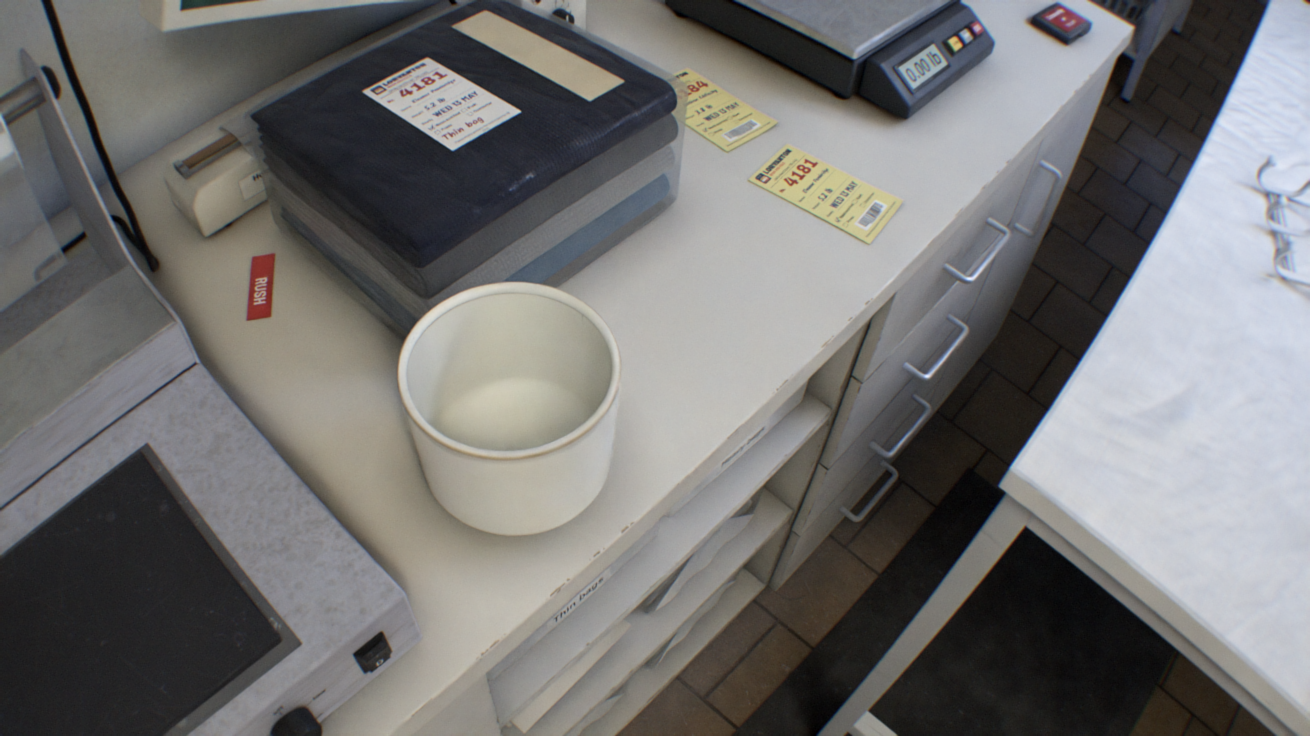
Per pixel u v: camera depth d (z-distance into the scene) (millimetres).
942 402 1751
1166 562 662
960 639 1535
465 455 582
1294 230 908
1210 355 802
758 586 1512
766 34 1039
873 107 1022
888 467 1548
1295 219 951
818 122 999
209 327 817
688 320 816
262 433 745
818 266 858
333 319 821
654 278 848
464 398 739
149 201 932
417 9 1155
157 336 638
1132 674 1460
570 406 741
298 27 1035
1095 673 1470
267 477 619
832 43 956
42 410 597
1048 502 709
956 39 1029
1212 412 757
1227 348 808
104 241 749
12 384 612
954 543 1655
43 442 601
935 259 989
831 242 878
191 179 849
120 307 656
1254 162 1024
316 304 832
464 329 685
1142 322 828
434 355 676
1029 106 1044
